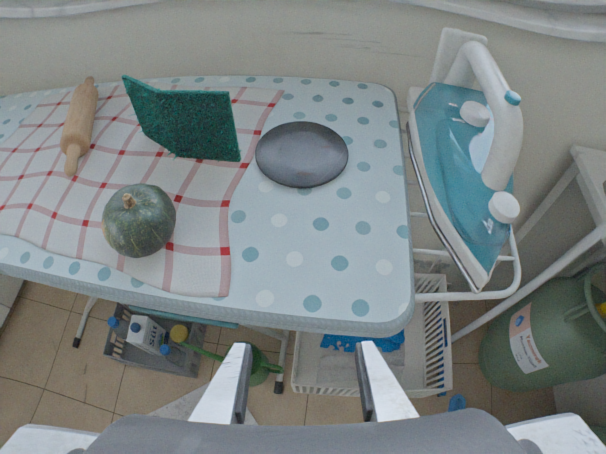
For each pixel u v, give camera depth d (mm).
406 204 333
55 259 297
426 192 345
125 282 285
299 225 318
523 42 402
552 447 53
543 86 456
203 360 1069
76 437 56
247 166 359
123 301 286
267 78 458
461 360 1050
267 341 1109
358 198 335
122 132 401
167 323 1134
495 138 245
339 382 1026
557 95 462
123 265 293
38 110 451
